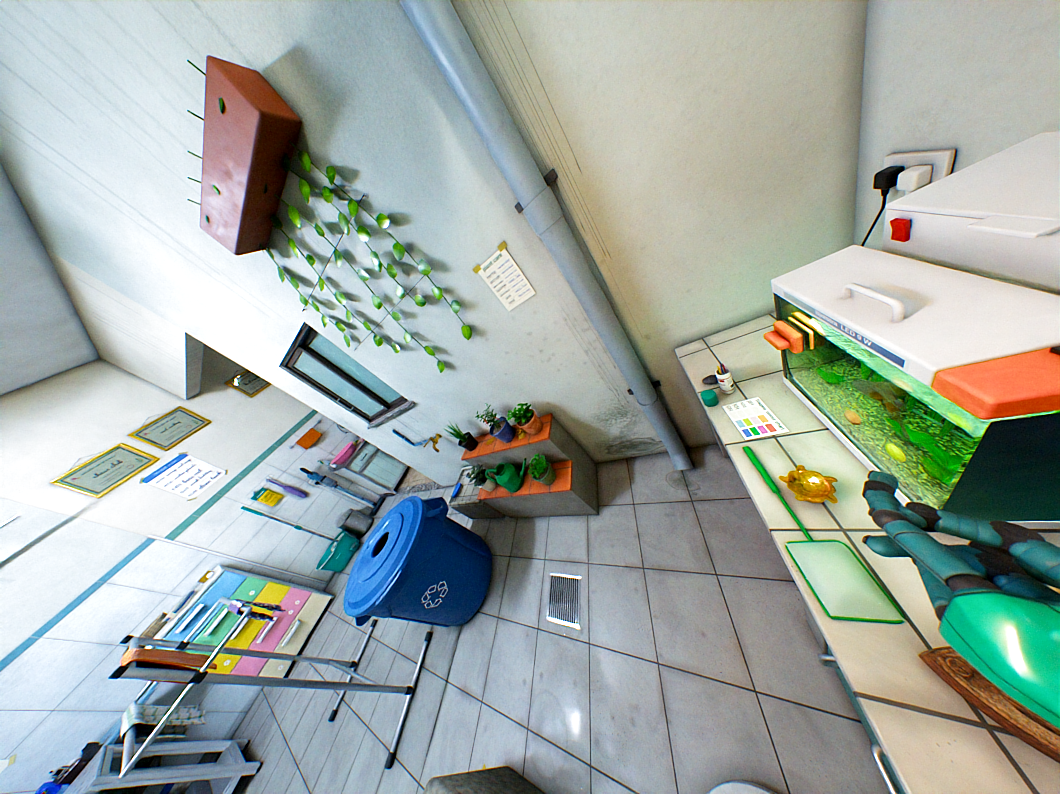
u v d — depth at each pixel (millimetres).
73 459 1913
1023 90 325
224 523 2366
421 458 2249
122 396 2178
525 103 595
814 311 392
